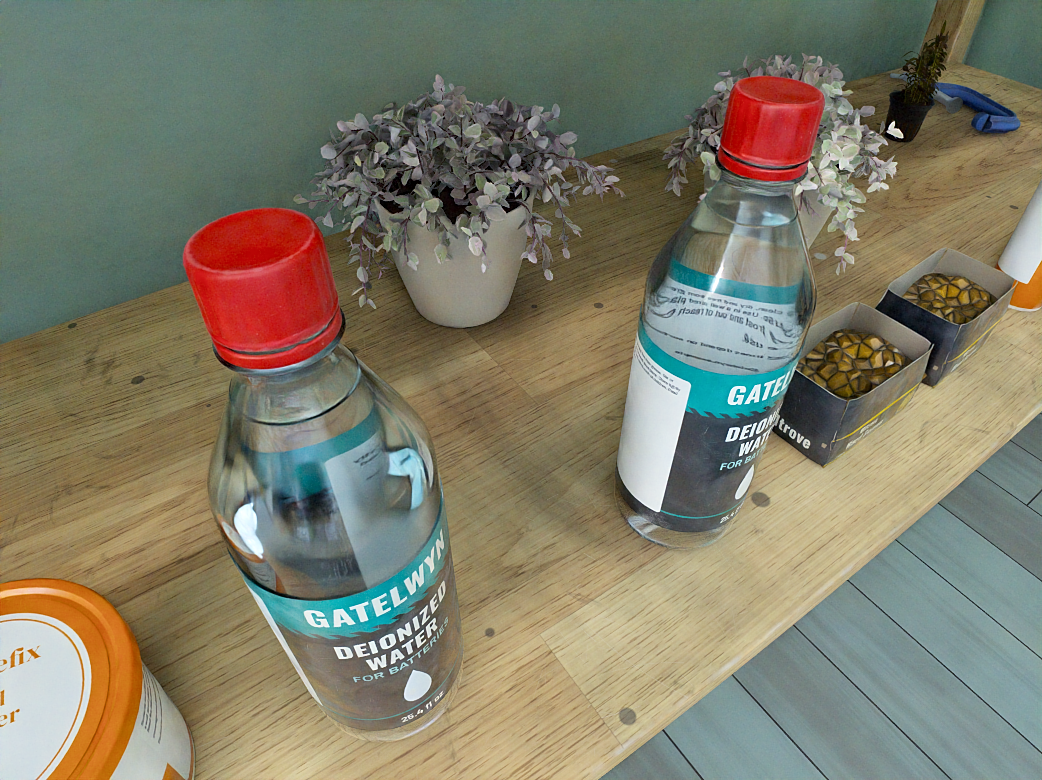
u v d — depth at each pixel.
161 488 0.411
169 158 0.608
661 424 0.314
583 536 0.384
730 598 0.353
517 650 0.334
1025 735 0.521
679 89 0.928
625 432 0.352
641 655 0.331
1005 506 0.696
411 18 0.660
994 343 0.511
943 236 0.634
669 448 0.320
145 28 0.536
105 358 0.505
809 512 0.394
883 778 0.503
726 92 0.498
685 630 0.340
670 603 0.352
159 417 0.457
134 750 0.233
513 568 0.369
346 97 0.671
